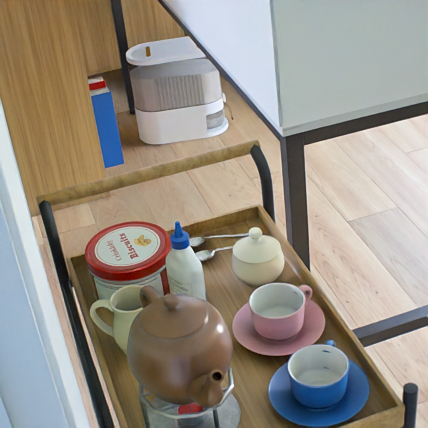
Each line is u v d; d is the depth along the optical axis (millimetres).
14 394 656
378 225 2740
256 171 3096
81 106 2851
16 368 643
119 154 3045
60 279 1510
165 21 3639
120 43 3400
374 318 2376
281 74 1553
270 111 1644
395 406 1150
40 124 2837
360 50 1578
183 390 1071
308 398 1152
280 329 1271
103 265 1380
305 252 1811
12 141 2835
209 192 3014
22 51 2685
